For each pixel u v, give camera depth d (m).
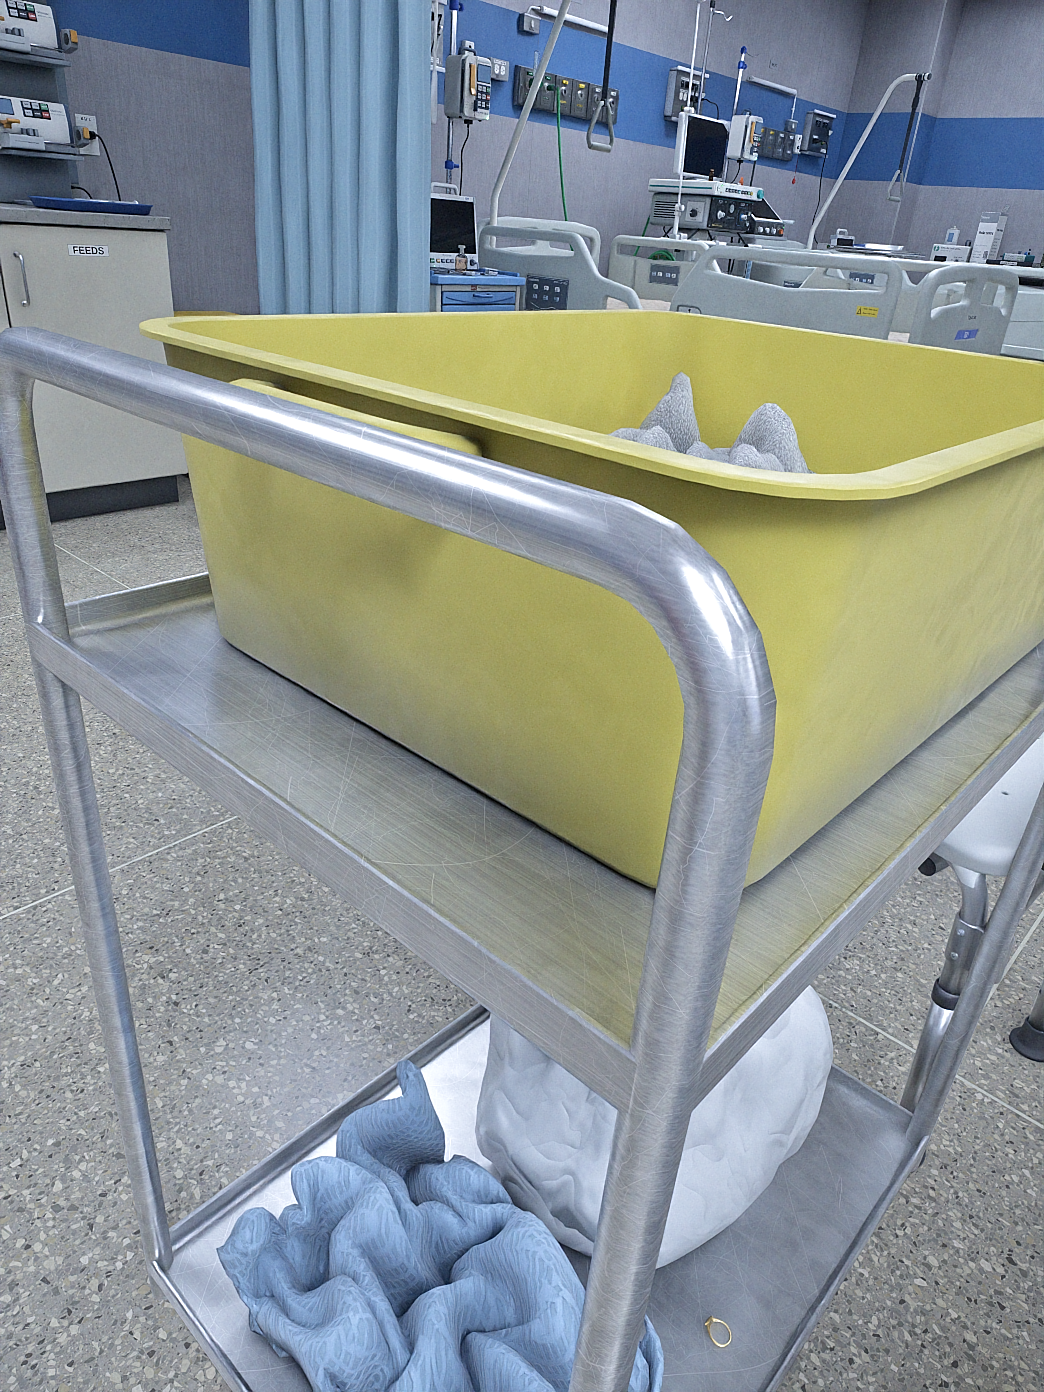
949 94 6.327
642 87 4.966
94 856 0.577
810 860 0.388
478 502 0.241
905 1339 0.932
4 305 2.617
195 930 1.376
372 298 3.259
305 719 0.463
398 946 1.377
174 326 0.477
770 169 6.096
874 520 0.286
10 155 2.909
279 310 3.683
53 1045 1.174
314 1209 0.743
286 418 0.293
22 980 1.266
